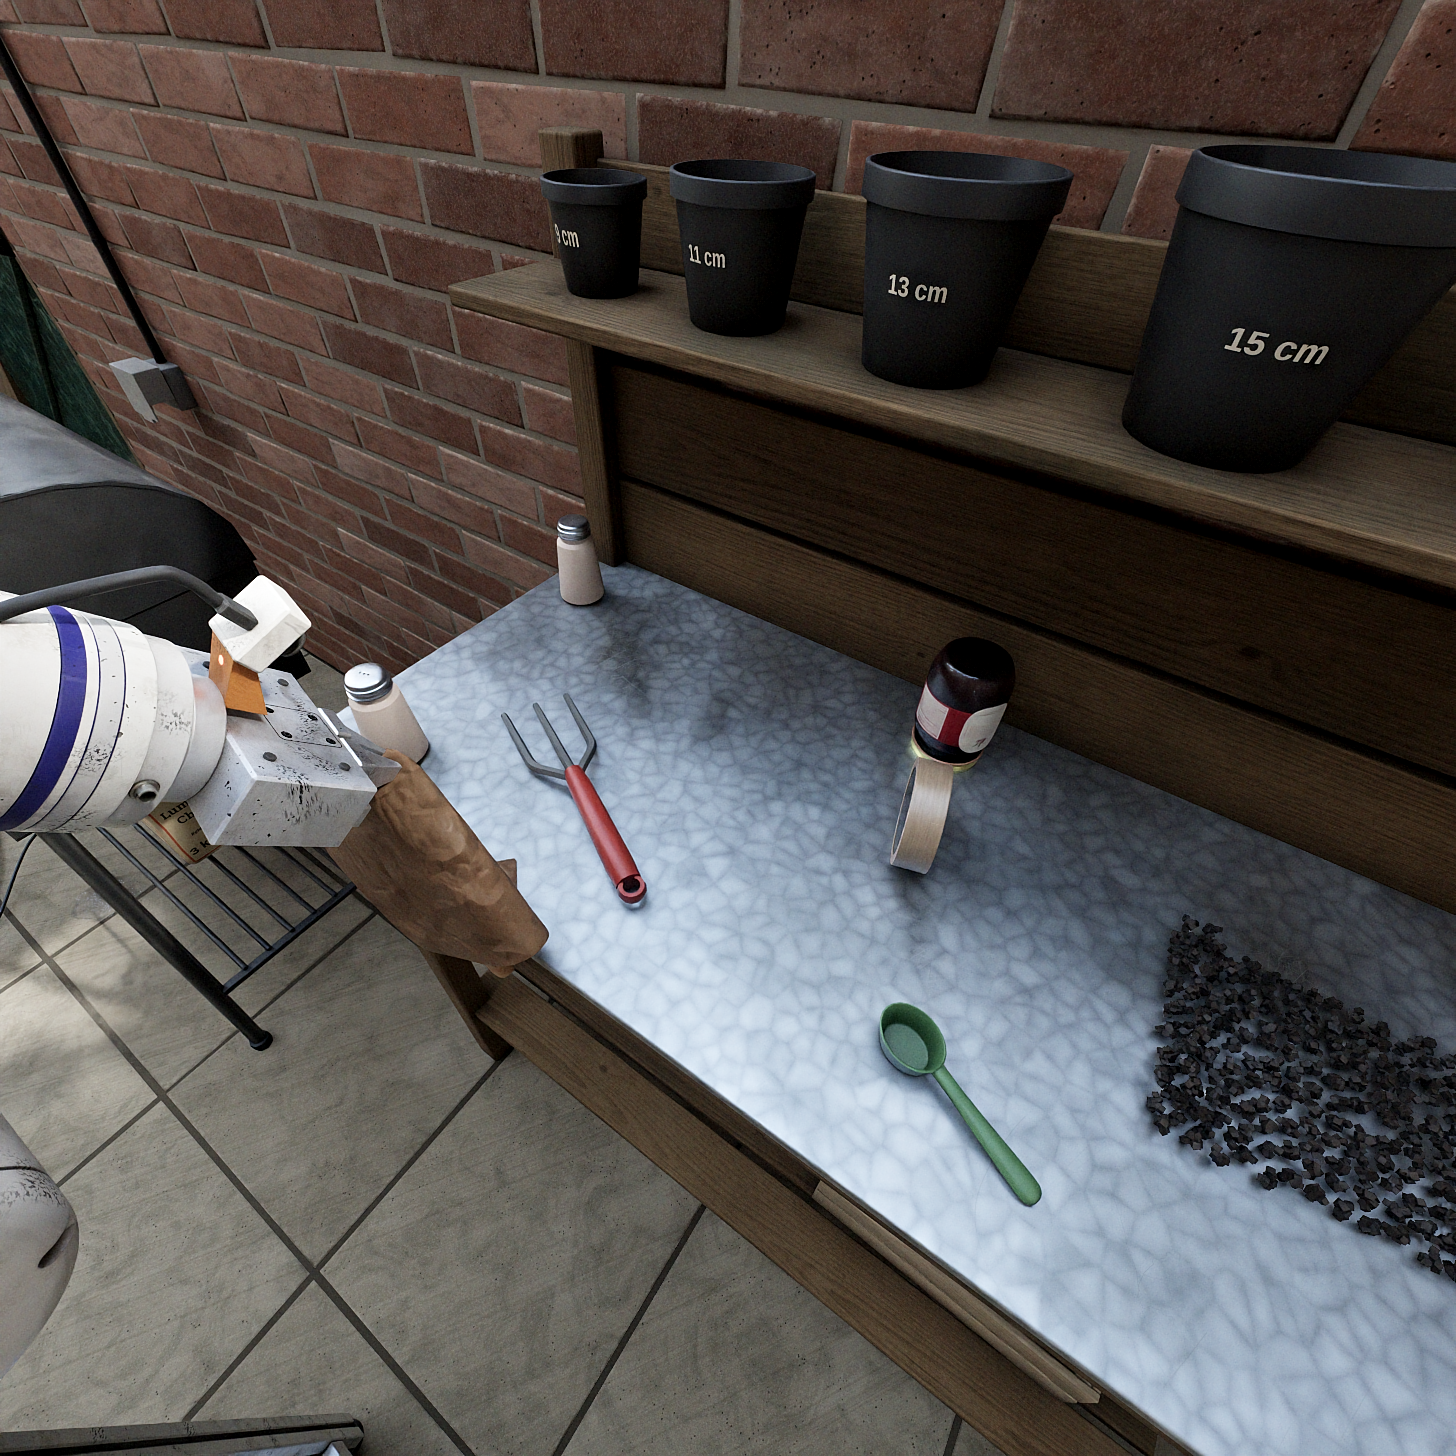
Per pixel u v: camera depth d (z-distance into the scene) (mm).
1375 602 516
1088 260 498
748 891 611
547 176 588
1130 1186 464
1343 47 399
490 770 698
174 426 1686
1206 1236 446
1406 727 553
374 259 954
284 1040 1331
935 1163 469
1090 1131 486
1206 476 408
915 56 508
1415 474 419
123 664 296
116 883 991
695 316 564
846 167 576
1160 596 599
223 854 1616
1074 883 628
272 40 833
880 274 457
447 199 821
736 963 564
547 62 660
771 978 556
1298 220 322
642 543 932
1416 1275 435
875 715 772
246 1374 1007
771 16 543
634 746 728
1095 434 445
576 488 994
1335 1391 396
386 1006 1383
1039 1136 483
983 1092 502
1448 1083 508
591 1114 1259
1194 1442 380
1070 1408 852
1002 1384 865
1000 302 452
